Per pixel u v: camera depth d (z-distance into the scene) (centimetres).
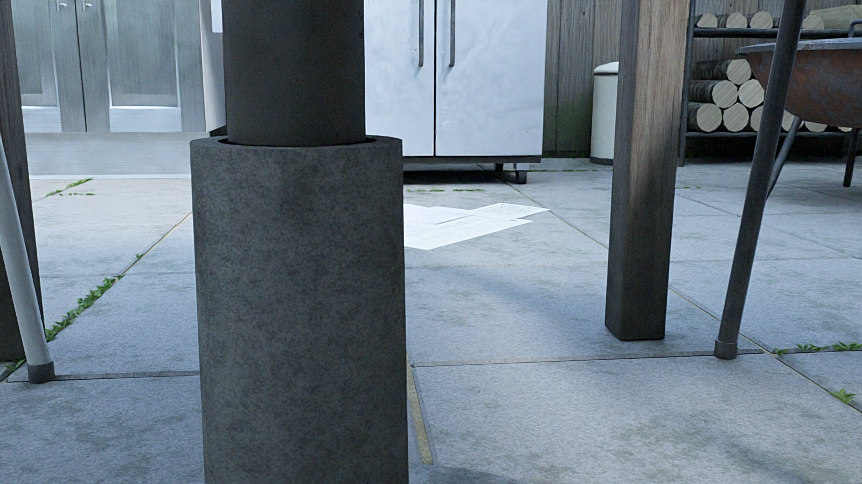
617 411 74.7
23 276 78.1
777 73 80.6
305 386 21.5
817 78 184.7
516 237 156.9
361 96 22.6
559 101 311.9
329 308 21.3
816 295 115.8
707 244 151.3
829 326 101.2
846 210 191.9
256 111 21.3
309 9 20.7
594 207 195.0
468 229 164.4
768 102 81.6
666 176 91.0
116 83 233.7
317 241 20.8
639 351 91.3
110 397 77.4
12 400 76.6
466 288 118.6
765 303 111.5
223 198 20.9
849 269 131.9
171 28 232.5
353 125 22.2
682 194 217.5
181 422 71.9
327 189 20.7
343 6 21.3
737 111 285.1
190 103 236.9
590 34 307.7
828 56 179.8
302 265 20.9
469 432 70.1
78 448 66.8
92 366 85.7
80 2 227.4
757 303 111.5
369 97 220.4
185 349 91.3
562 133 314.8
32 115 232.3
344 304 21.5
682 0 86.9
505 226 168.0
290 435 21.8
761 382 82.1
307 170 20.4
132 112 235.5
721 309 108.5
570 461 64.9
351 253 21.3
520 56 223.0
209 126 245.9
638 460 65.1
